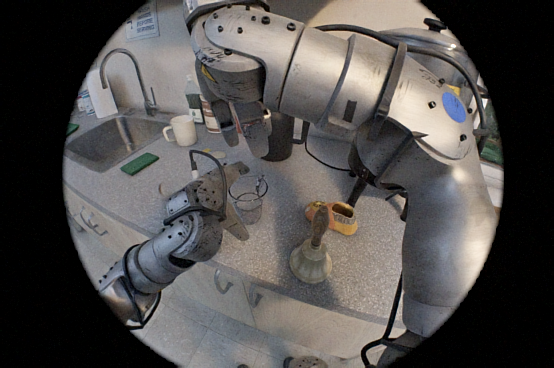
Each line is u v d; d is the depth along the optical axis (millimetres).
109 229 743
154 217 434
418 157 108
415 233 112
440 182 109
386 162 123
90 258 1167
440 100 98
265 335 936
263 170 599
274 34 98
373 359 822
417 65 106
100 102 921
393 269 351
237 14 98
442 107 98
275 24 99
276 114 540
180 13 674
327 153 694
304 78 104
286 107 122
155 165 603
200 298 844
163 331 896
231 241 395
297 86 107
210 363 801
